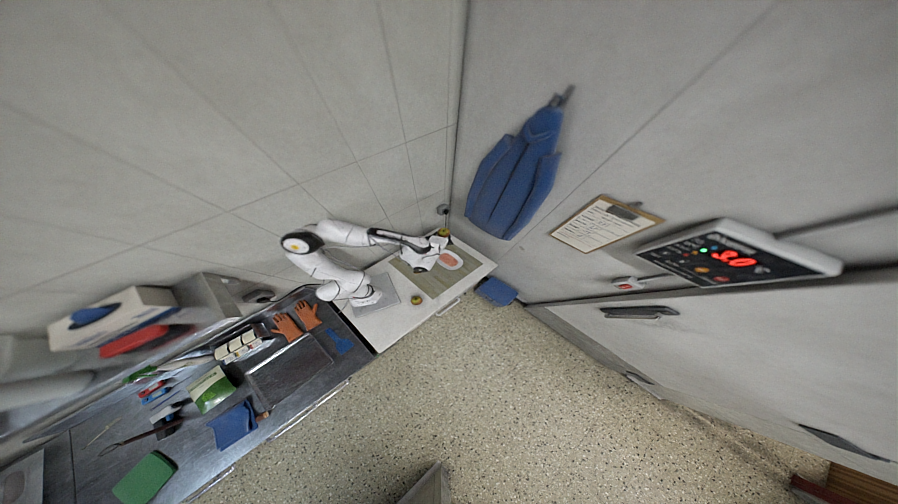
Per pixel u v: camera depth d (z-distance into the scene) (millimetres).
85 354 499
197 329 528
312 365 923
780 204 399
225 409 839
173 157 389
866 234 360
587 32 393
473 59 567
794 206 389
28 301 432
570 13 389
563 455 1335
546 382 1560
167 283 590
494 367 1621
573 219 756
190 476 733
